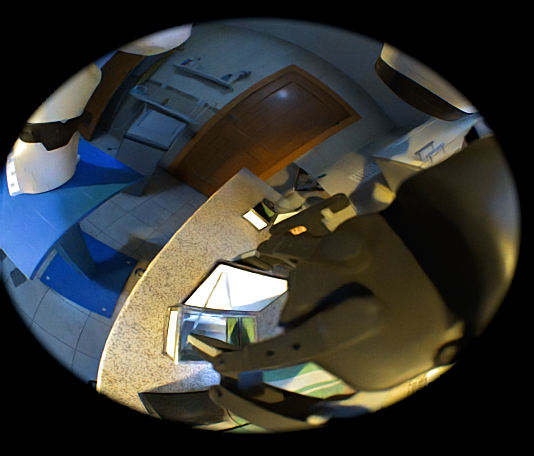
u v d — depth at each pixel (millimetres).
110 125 964
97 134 877
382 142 939
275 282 111
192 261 160
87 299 352
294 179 1579
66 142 62
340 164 1290
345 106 868
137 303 85
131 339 55
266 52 419
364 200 753
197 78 702
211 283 88
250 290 105
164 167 1527
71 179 120
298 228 350
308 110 998
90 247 541
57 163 70
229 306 106
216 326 111
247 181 507
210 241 203
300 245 61
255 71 665
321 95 832
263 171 1545
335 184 1114
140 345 55
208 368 69
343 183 1036
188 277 142
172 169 1542
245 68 631
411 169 315
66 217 102
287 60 507
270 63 564
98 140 880
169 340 69
